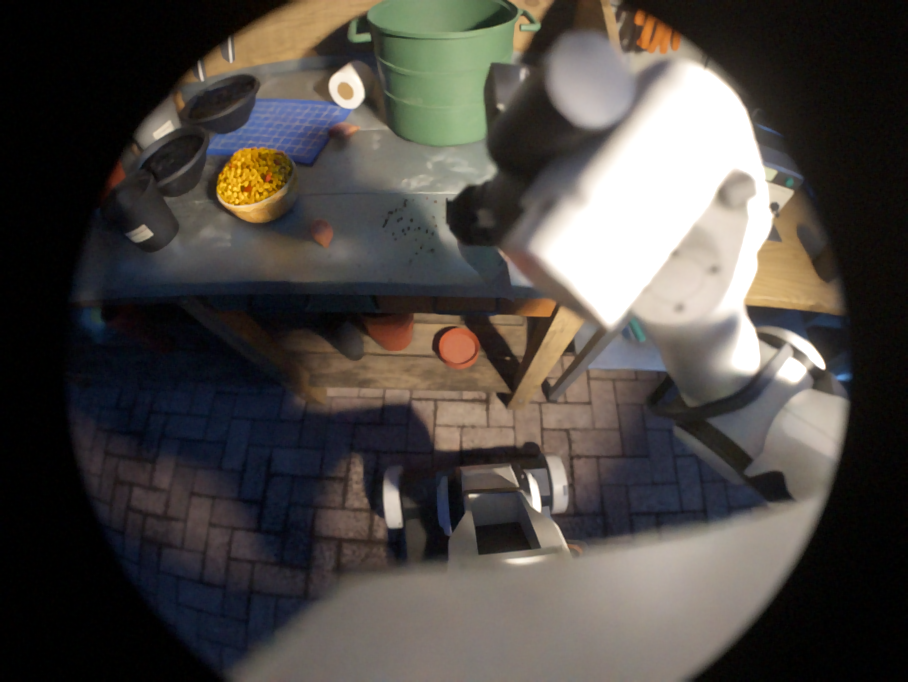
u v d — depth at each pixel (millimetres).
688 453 1283
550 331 744
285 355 1035
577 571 65
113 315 1039
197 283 535
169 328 1059
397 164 639
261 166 504
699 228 187
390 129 686
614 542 1164
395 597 62
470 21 618
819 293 631
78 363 1231
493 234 257
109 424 1314
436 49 489
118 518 1159
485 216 237
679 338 205
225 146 675
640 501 1217
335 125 646
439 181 620
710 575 59
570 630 53
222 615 1056
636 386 1394
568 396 1376
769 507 1190
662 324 199
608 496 1226
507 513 586
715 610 51
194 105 659
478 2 575
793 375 245
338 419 1339
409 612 59
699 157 125
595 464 1273
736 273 173
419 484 1045
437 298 651
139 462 1255
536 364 917
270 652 58
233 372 1219
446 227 575
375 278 534
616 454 1286
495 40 501
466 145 662
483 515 584
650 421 1334
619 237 130
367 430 1322
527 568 67
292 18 681
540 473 1057
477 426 1332
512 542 517
